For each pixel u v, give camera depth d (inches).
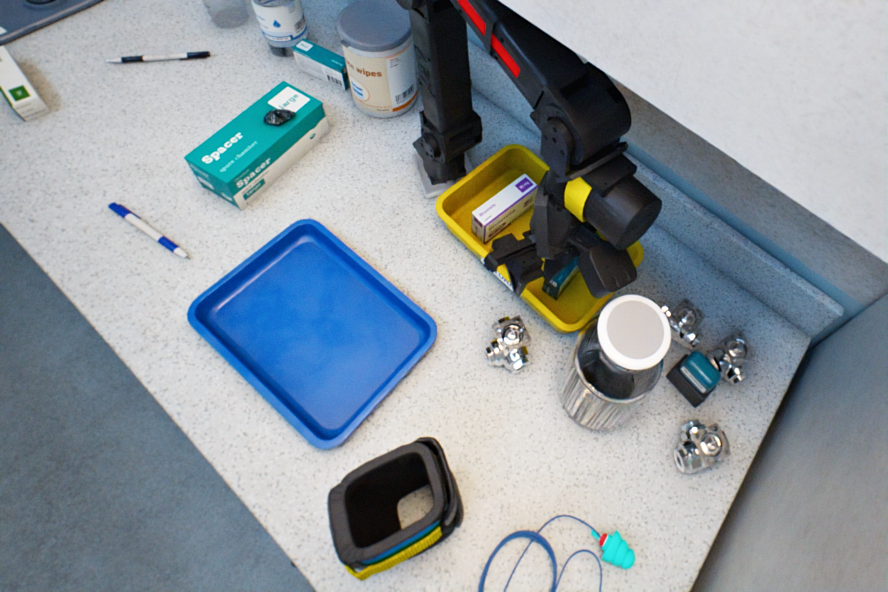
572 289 32.98
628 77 16.05
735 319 33.63
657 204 21.97
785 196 30.22
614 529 26.26
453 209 34.32
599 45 16.04
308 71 39.12
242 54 39.38
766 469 28.61
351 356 28.77
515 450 27.53
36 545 48.70
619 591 24.92
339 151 36.02
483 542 25.15
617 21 15.12
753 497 27.75
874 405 21.97
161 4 40.88
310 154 35.53
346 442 26.56
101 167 32.72
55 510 50.12
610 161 22.03
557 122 20.49
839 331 32.25
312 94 38.33
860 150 12.80
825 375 29.56
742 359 30.00
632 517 26.66
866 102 12.06
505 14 21.30
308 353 28.52
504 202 33.15
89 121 34.35
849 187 13.54
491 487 26.44
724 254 34.22
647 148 34.89
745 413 30.42
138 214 31.43
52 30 37.93
